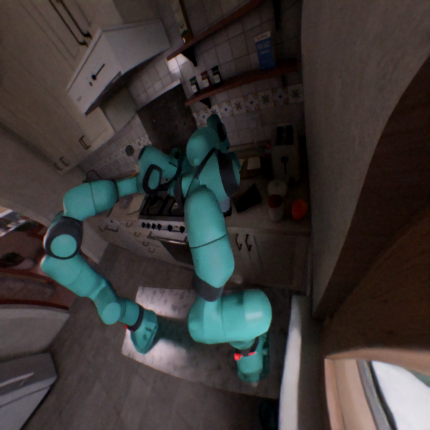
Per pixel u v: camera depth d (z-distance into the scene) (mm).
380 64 103
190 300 875
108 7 584
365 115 118
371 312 136
